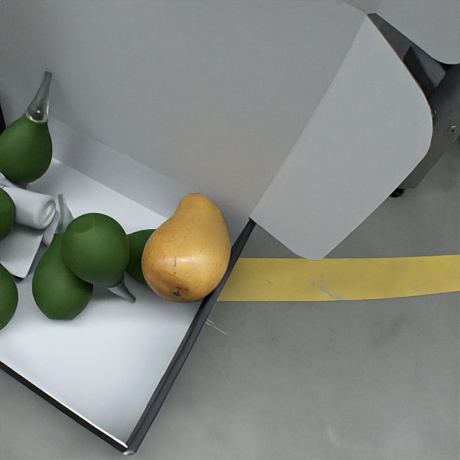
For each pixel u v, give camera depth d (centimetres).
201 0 27.2
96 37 34.9
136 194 50.4
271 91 29.6
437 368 42.2
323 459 37.7
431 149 45.3
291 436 39.0
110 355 42.3
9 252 45.4
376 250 49.8
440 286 47.4
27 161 44.0
